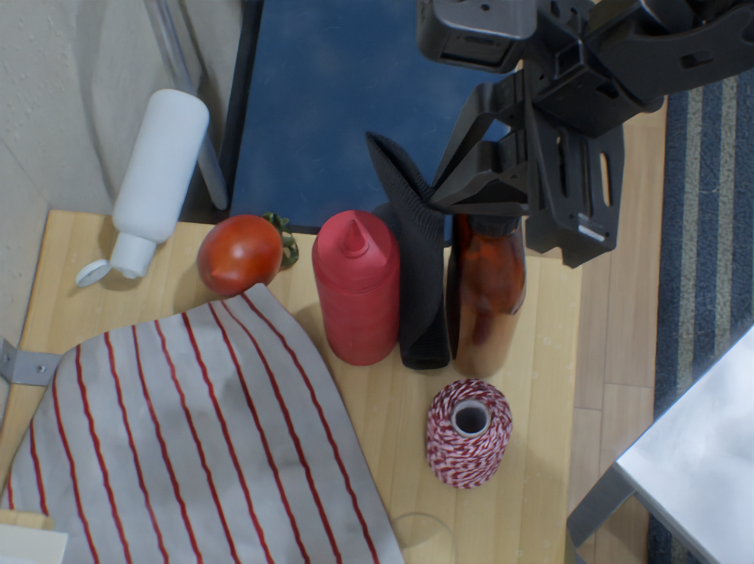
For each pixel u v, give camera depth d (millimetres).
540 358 867
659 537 1631
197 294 886
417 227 697
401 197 691
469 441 738
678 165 1802
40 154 886
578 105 571
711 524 912
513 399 857
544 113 573
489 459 750
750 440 931
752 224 1771
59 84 912
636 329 1728
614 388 1701
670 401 1690
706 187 1790
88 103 985
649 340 1722
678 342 1716
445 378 863
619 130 611
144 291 887
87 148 994
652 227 1776
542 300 880
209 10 1392
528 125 595
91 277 889
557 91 562
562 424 851
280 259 853
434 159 1105
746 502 917
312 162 1106
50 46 885
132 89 1108
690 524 912
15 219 849
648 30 537
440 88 1127
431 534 829
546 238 561
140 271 868
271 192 1096
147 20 1136
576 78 554
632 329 1728
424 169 1101
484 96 619
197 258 840
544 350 868
